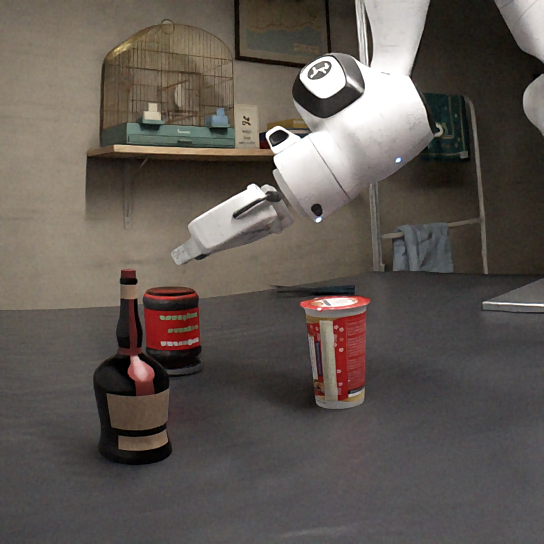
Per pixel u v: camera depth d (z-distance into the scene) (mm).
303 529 257
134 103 1781
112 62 1775
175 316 611
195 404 495
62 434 388
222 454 376
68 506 266
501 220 2711
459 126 2323
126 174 1691
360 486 313
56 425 406
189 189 1806
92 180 1626
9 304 1360
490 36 3063
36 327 776
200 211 1805
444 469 323
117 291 1561
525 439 348
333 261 2052
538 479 279
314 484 321
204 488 314
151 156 1561
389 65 798
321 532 253
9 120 1527
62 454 347
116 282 1569
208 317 925
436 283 1133
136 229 1660
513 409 415
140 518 264
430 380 533
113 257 1589
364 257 2142
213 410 479
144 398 366
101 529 243
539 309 750
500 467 310
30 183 1511
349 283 1239
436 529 242
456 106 2347
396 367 594
